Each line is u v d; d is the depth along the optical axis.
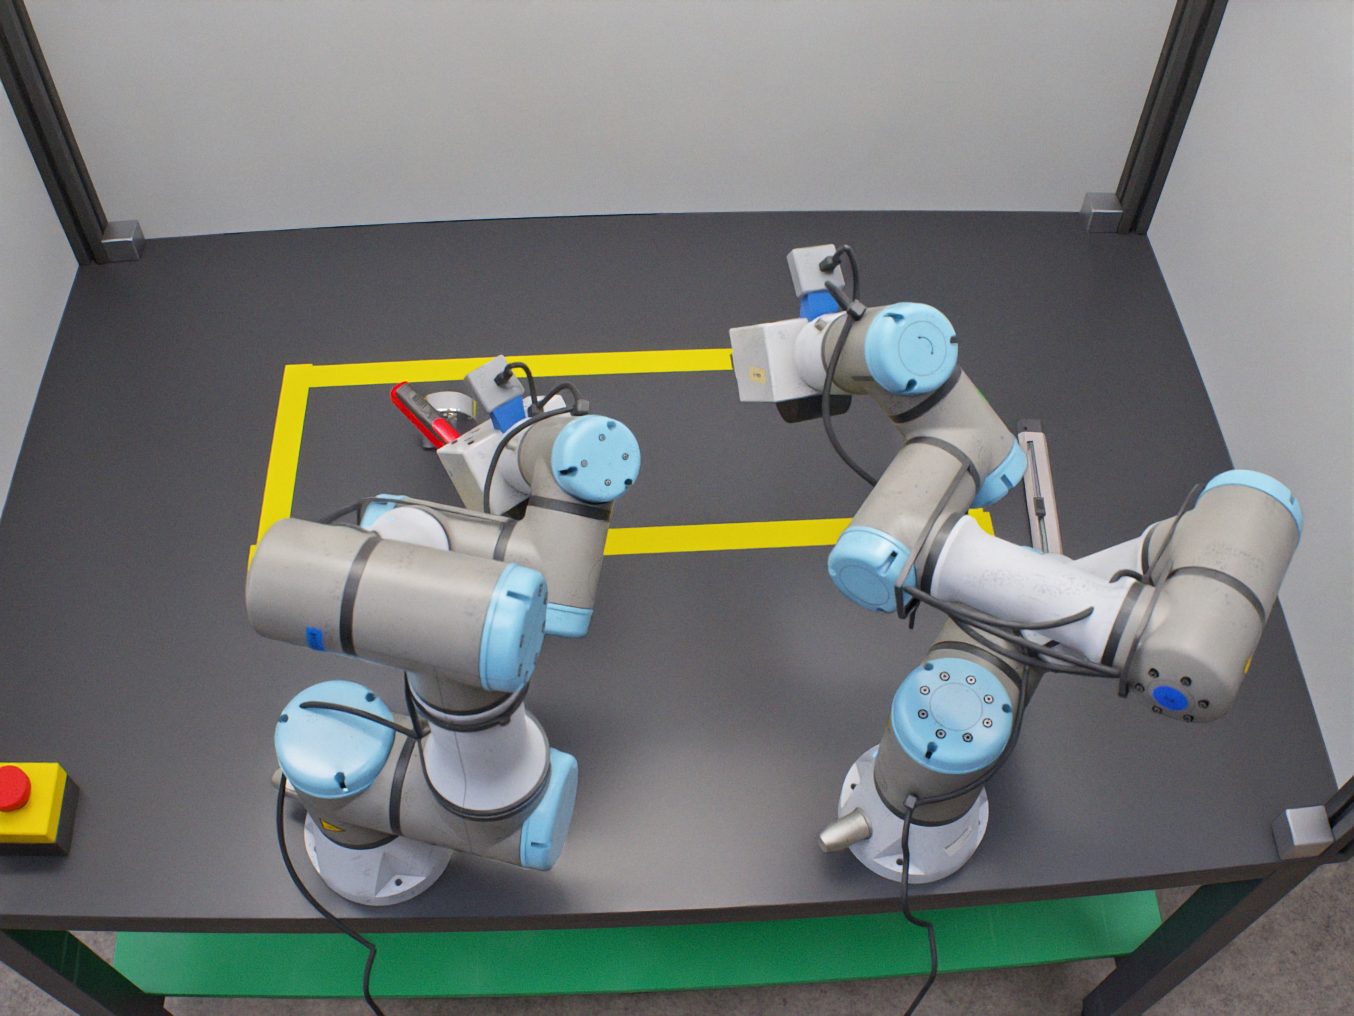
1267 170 1.241
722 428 1.373
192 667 1.195
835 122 1.459
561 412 1.004
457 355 1.423
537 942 1.526
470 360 1.418
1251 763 1.164
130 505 1.299
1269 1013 1.712
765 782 1.148
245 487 1.315
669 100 1.422
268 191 1.483
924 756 0.952
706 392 1.400
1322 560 1.177
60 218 1.434
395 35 1.324
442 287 1.482
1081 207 1.576
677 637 1.229
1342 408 1.129
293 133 1.418
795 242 1.537
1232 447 1.365
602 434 0.944
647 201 1.543
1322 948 1.765
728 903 1.084
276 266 1.499
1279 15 1.182
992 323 1.471
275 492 1.312
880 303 1.483
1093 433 1.384
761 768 1.155
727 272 1.505
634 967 1.512
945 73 1.408
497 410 1.054
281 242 1.522
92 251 1.493
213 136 1.409
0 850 1.067
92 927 1.104
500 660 0.740
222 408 1.374
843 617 1.246
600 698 1.191
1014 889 1.096
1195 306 1.441
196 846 1.094
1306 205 1.169
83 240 1.476
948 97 1.436
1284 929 1.783
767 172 1.516
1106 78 1.418
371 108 1.400
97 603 1.231
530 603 0.751
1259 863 1.108
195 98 1.364
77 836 1.093
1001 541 0.864
